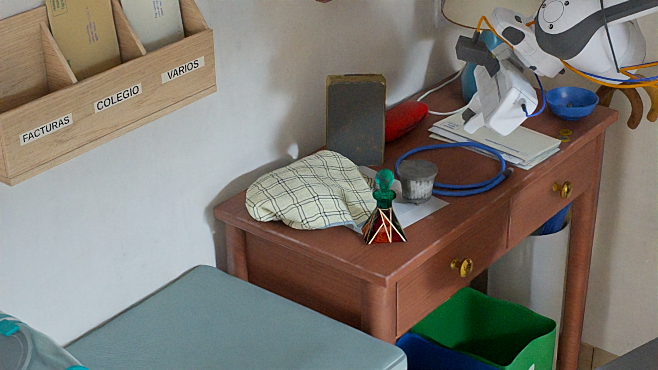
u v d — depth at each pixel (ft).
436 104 7.840
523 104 5.565
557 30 5.202
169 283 6.631
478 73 6.105
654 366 5.996
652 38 8.271
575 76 8.791
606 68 5.378
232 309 6.341
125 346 6.077
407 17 7.746
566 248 9.030
